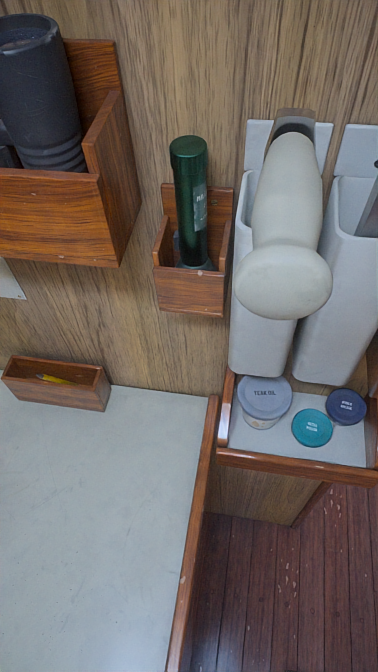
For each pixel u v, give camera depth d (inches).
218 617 48.04
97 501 24.40
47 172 11.57
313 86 11.55
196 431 26.47
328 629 46.95
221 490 45.35
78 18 11.17
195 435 26.33
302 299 7.36
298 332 17.79
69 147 11.92
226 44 11.08
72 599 21.76
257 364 17.90
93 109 12.87
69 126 11.55
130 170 13.92
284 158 8.62
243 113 12.46
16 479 25.33
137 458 25.69
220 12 10.53
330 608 48.02
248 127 12.60
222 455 22.30
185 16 10.73
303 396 25.09
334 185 13.10
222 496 47.24
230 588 49.55
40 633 21.01
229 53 11.24
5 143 12.03
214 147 13.49
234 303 15.11
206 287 15.24
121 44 11.51
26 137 11.33
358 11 10.05
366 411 23.63
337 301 13.91
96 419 27.24
